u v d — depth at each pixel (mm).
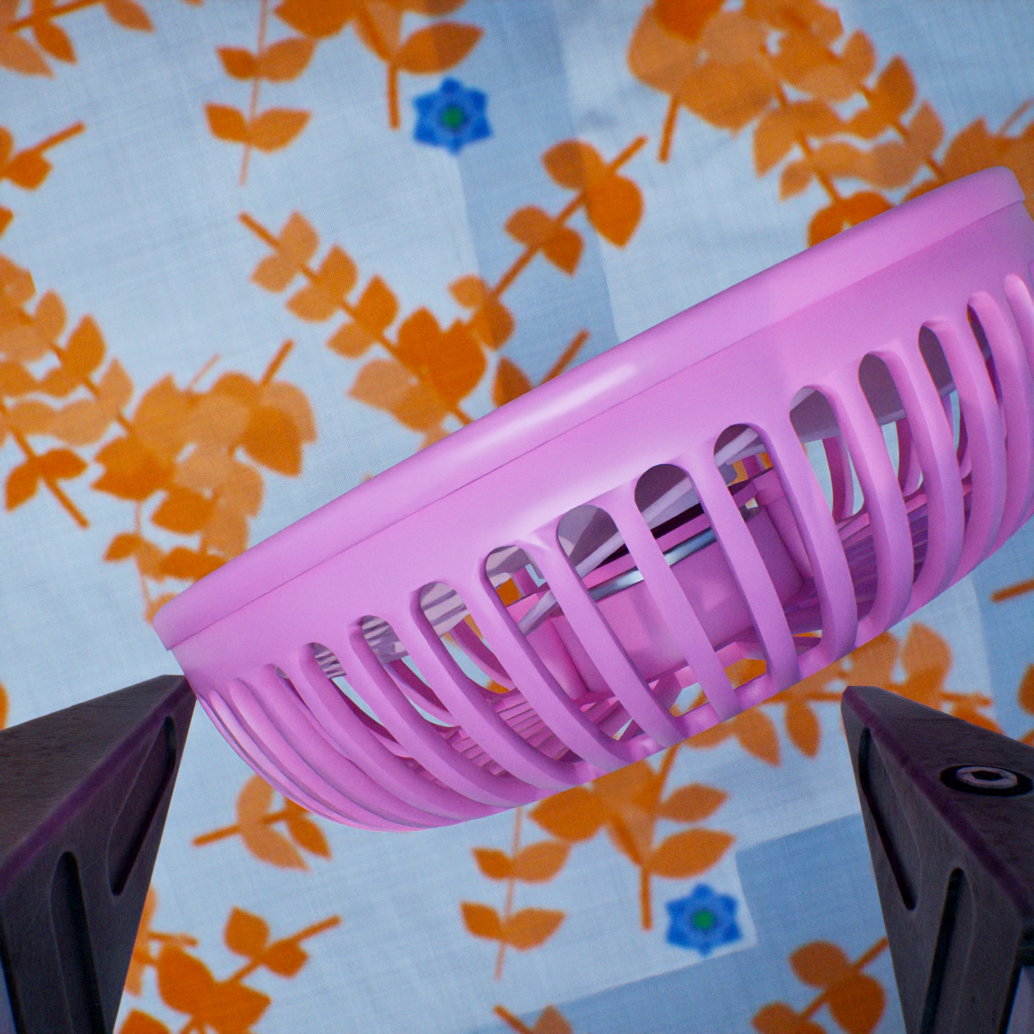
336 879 330
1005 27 314
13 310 323
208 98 319
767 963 329
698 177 317
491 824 328
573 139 318
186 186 320
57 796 115
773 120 316
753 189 317
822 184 317
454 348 321
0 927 98
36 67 319
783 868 327
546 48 316
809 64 315
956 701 324
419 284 321
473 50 317
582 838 328
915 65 315
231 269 321
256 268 321
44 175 321
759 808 326
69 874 115
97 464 325
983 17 314
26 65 319
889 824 136
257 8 317
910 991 124
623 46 316
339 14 317
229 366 323
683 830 327
